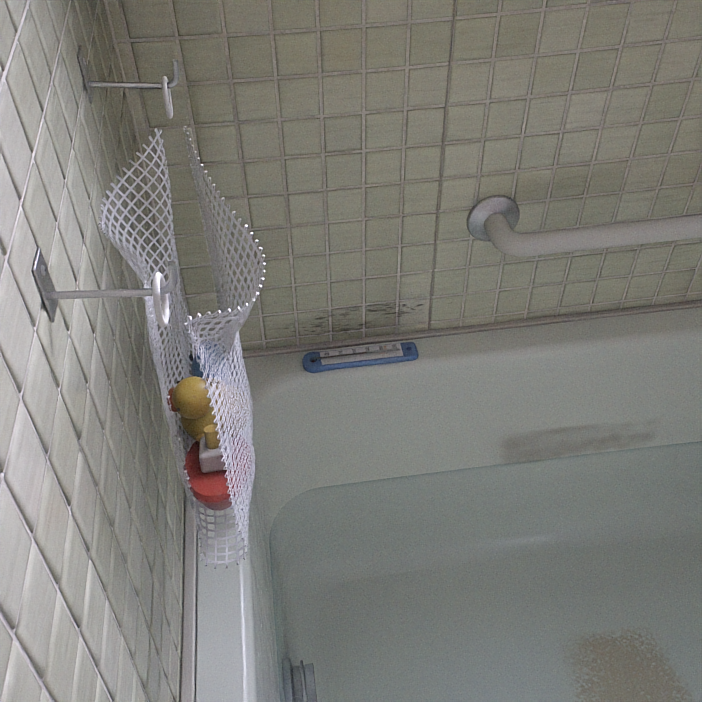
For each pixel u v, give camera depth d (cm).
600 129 99.8
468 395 120.0
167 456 87.0
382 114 93.7
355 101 92.0
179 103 89.2
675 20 91.5
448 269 111.7
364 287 111.7
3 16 46.0
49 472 44.3
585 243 101.3
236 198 98.8
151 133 91.3
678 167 105.3
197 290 107.5
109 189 70.6
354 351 114.9
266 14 84.1
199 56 86.0
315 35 86.3
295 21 84.9
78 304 54.6
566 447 131.1
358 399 117.2
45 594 41.6
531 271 114.0
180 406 72.4
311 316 113.7
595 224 110.1
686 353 120.8
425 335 118.1
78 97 62.7
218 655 84.2
